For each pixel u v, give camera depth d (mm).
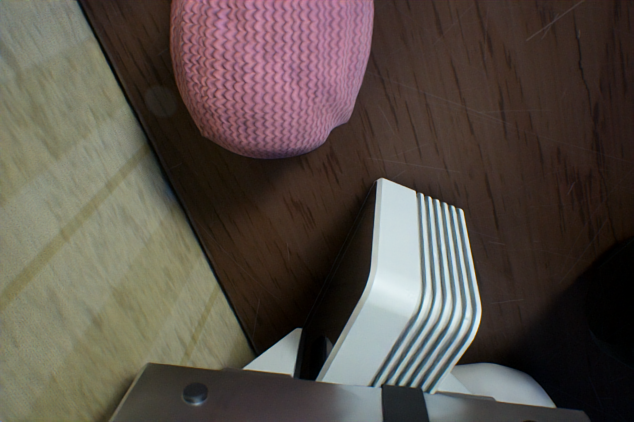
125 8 184
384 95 187
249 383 143
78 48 184
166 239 209
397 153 197
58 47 174
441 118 188
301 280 230
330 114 159
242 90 145
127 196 191
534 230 204
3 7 155
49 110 164
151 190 207
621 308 182
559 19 168
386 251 158
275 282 232
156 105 200
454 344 151
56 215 157
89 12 186
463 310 152
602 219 199
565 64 174
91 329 161
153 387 139
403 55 180
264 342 250
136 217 194
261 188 211
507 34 172
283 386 143
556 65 175
